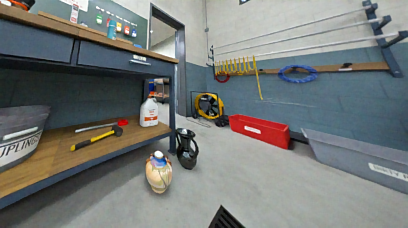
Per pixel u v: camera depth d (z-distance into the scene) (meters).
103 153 0.593
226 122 1.791
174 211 0.512
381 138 1.309
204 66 2.777
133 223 0.467
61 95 0.960
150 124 0.974
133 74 0.818
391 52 1.313
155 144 1.026
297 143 1.330
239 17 2.357
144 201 0.542
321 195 0.702
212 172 0.744
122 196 0.560
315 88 1.572
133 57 0.761
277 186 0.707
